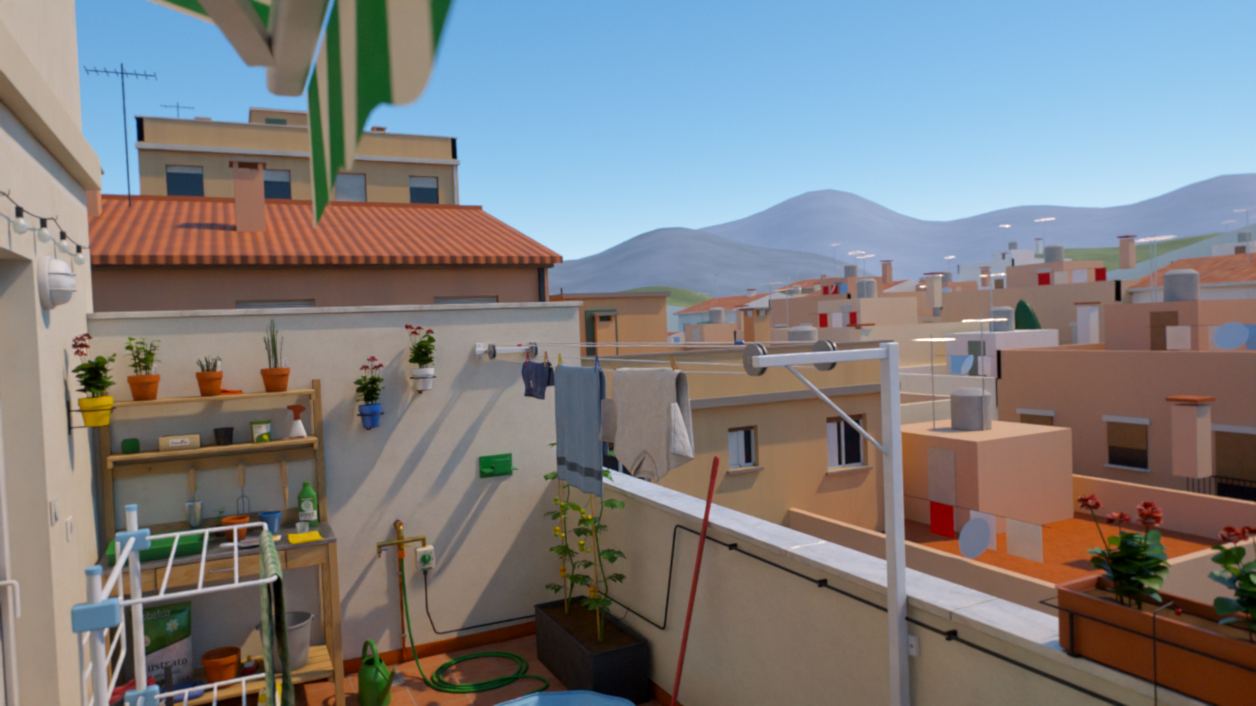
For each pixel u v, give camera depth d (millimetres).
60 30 3606
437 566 4631
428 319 4599
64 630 3044
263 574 1879
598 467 3304
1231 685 1629
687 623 3360
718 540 3334
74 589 3263
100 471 3910
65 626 3064
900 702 2398
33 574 2869
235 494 4169
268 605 1665
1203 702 1682
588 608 4086
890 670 2426
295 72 1030
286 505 4210
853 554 2838
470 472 4712
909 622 2431
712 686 3484
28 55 2962
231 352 4157
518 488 4841
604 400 3122
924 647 2382
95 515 3826
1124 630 1804
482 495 4744
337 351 4384
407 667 4472
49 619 2891
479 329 4729
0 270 2822
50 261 2971
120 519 3948
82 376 3291
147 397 3852
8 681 2788
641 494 4000
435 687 4177
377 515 4482
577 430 3510
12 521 2842
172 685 3572
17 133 2740
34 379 2867
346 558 4412
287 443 4093
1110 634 1852
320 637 4356
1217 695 1653
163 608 3899
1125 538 1829
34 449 2868
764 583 3099
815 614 2830
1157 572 1831
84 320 3813
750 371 2309
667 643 3837
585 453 3411
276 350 4129
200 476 4099
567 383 3565
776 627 3042
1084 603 1905
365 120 655
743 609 3238
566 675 4112
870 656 2591
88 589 1457
